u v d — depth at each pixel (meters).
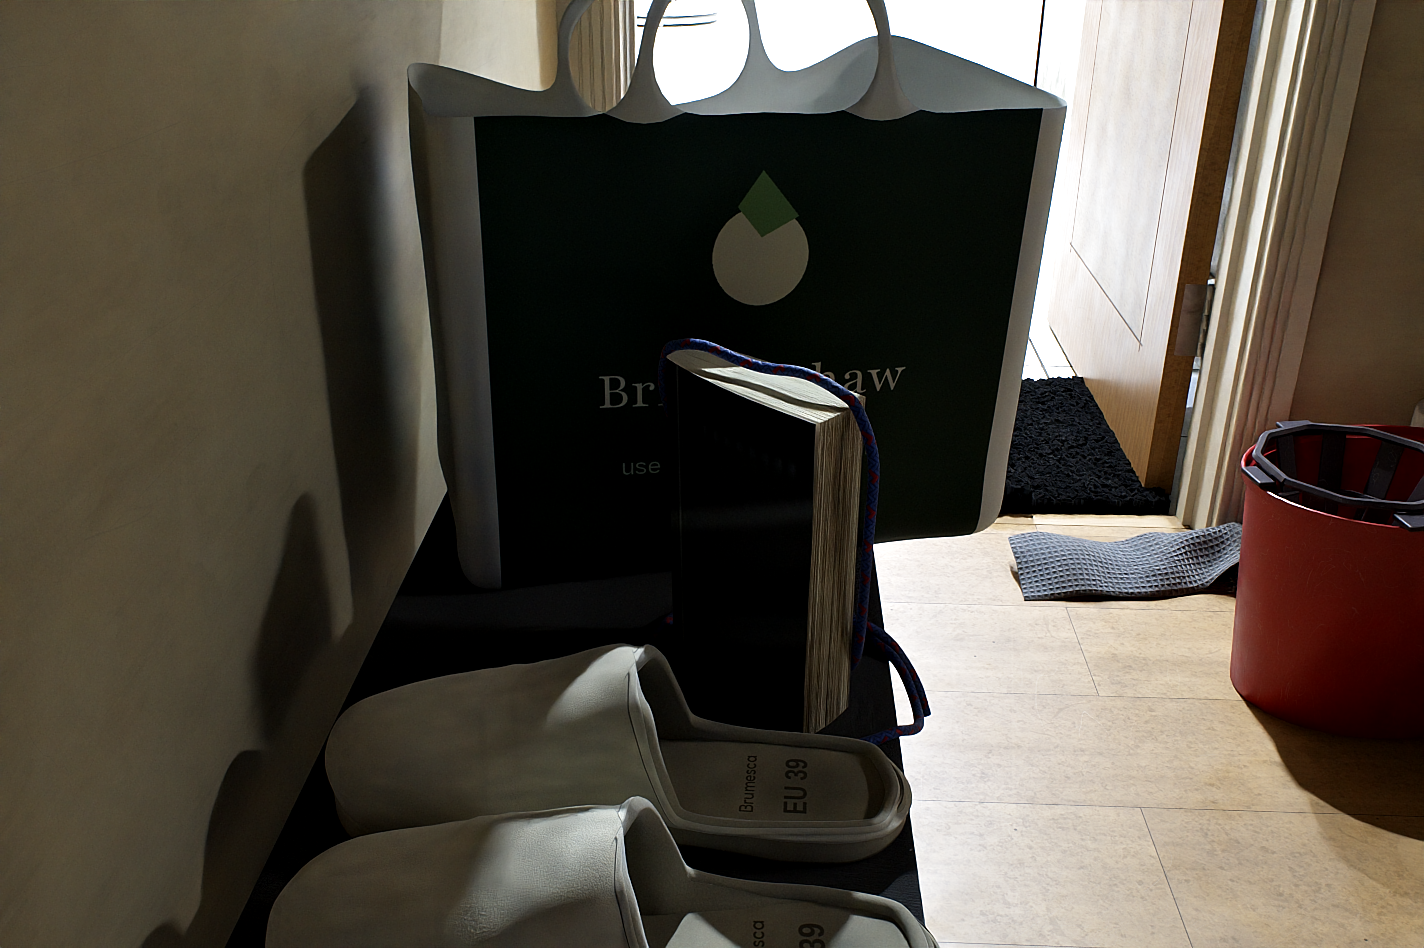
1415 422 1.636
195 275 0.579
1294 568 1.392
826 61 0.869
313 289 0.732
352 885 0.520
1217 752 1.423
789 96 0.862
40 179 0.453
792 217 0.749
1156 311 1.906
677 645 0.761
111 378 0.506
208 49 0.586
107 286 0.501
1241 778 1.385
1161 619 1.660
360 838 0.552
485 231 0.722
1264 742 1.439
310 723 0.746
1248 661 1.487
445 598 0.813
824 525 0.642
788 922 0.554
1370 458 1.548
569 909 0.484
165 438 0.554
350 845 0.546
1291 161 1.586
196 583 0.588
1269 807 1.344
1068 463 2.033
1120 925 1.198
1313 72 1.545
